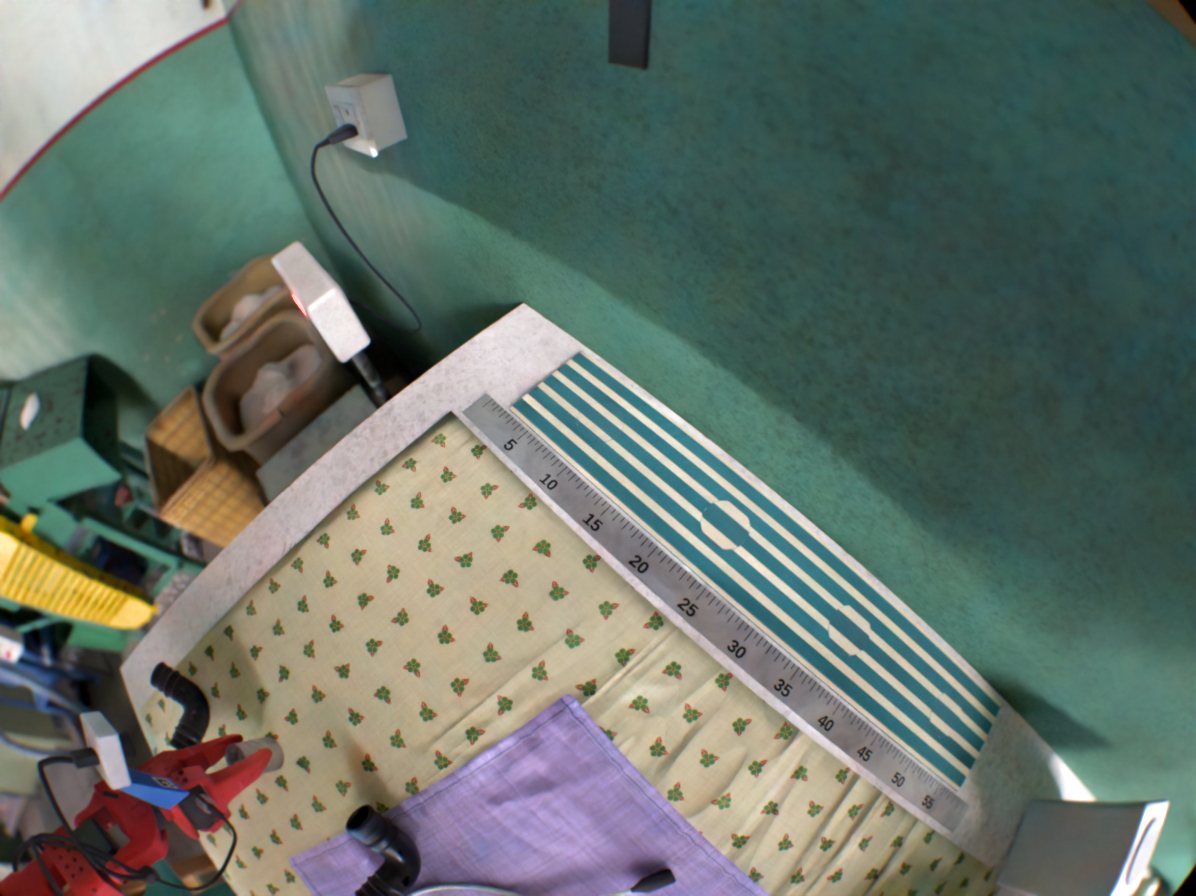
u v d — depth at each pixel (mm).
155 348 927
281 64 448
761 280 221
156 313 871
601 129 218
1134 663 98
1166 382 61
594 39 168
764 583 304
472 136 304
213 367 1164
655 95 177
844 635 280
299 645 278
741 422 323
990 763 203
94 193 485
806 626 286
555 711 264
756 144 163
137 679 236
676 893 190
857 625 283
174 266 843
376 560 316
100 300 672
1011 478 159
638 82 176
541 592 307
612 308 347
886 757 228
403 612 297
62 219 432
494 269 452
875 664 266
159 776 125
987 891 124
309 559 314
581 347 419
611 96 194
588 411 380
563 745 252
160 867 114
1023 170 80
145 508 847
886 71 95
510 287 454
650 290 297
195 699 225
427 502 341
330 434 760
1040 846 111
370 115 322
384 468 356
